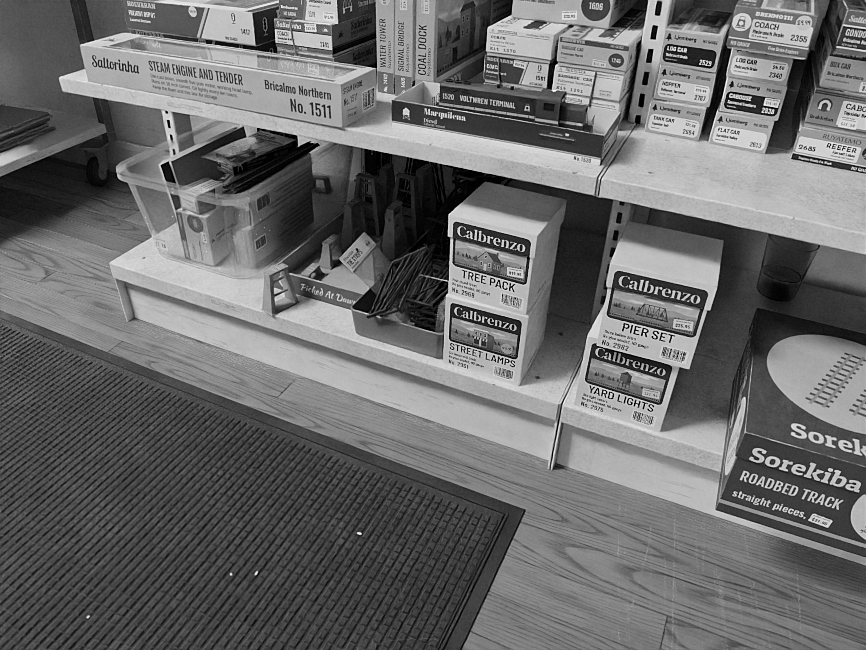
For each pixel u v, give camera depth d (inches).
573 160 28.76
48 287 51.40
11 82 69.99
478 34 37.85
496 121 29.25
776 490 27.30
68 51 64.04
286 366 43.73
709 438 32.83
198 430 39.13
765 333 31.90
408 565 32.11
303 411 40.95
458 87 30.60
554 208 32.94
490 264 32.62
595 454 36.40
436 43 33.23
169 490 35.37
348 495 35.52
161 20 38.35
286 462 37.25
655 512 35.30
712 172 28.29
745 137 30.26
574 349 38.45
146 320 47.89
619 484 36.85
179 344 46.00
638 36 31.30
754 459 26.84
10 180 67.62
